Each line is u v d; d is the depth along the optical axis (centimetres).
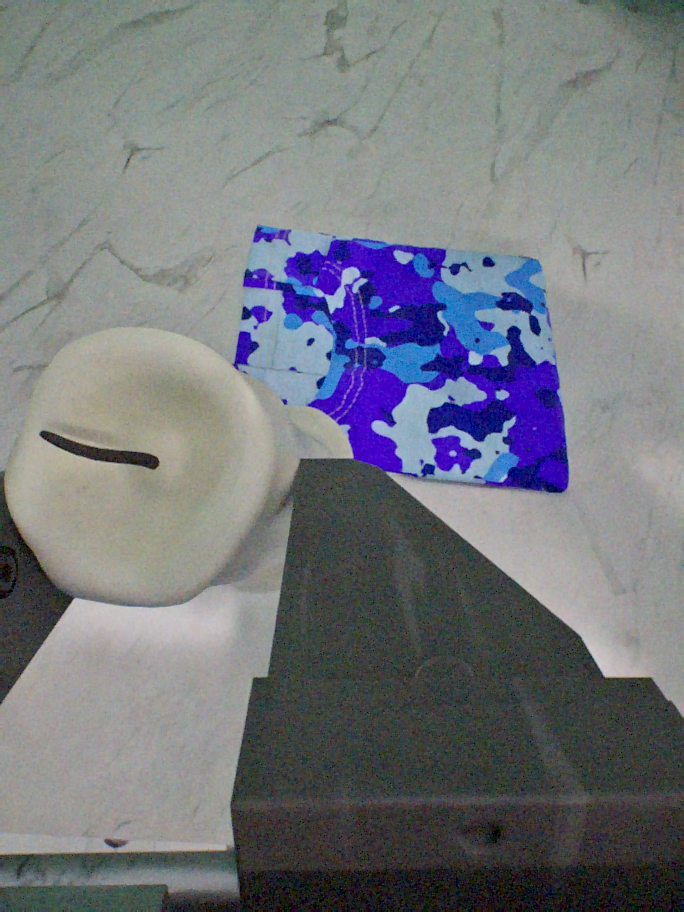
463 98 52.8
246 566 11.5
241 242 42.6
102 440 10.7
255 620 30.9
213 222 43.2
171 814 26.8
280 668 6.5
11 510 10.1
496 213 46.6
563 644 6.8
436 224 45.4
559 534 34.8
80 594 10.1
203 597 31.2
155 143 46.3
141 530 10.4
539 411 37.0
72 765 27.3
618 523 35.5
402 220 45.2
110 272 40.2
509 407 37.3
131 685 29.0
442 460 35.1
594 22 60.7
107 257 40.8
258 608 31.2
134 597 9.8
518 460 35.4
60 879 5.0
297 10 56.5
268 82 51.1
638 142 52.5
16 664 10.2
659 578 34.2
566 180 49.2
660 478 37.2
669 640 32.6
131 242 41.6
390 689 5.3
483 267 42.0
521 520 35.0
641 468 37.4
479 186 47.8
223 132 47.7
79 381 10.2
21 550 10.4
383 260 41.7
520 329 39.8
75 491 10.4
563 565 34.0
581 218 47.3
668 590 33.9
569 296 43.4
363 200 45.8
